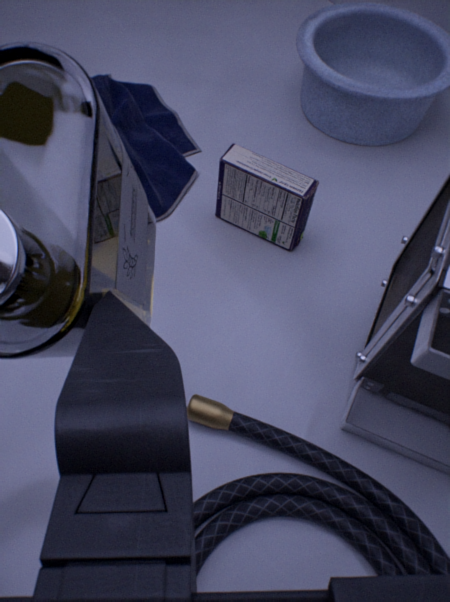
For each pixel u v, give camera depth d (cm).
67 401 7.5
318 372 41.4
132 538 6.5
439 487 36.8
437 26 56.9
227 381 40.7
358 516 34.3
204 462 37.1
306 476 35.6
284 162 54.8
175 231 49.0
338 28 58.9
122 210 15.1
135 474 7.3
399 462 37.7
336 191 52.7
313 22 56.2
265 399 40.0
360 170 54.6
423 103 53.2
